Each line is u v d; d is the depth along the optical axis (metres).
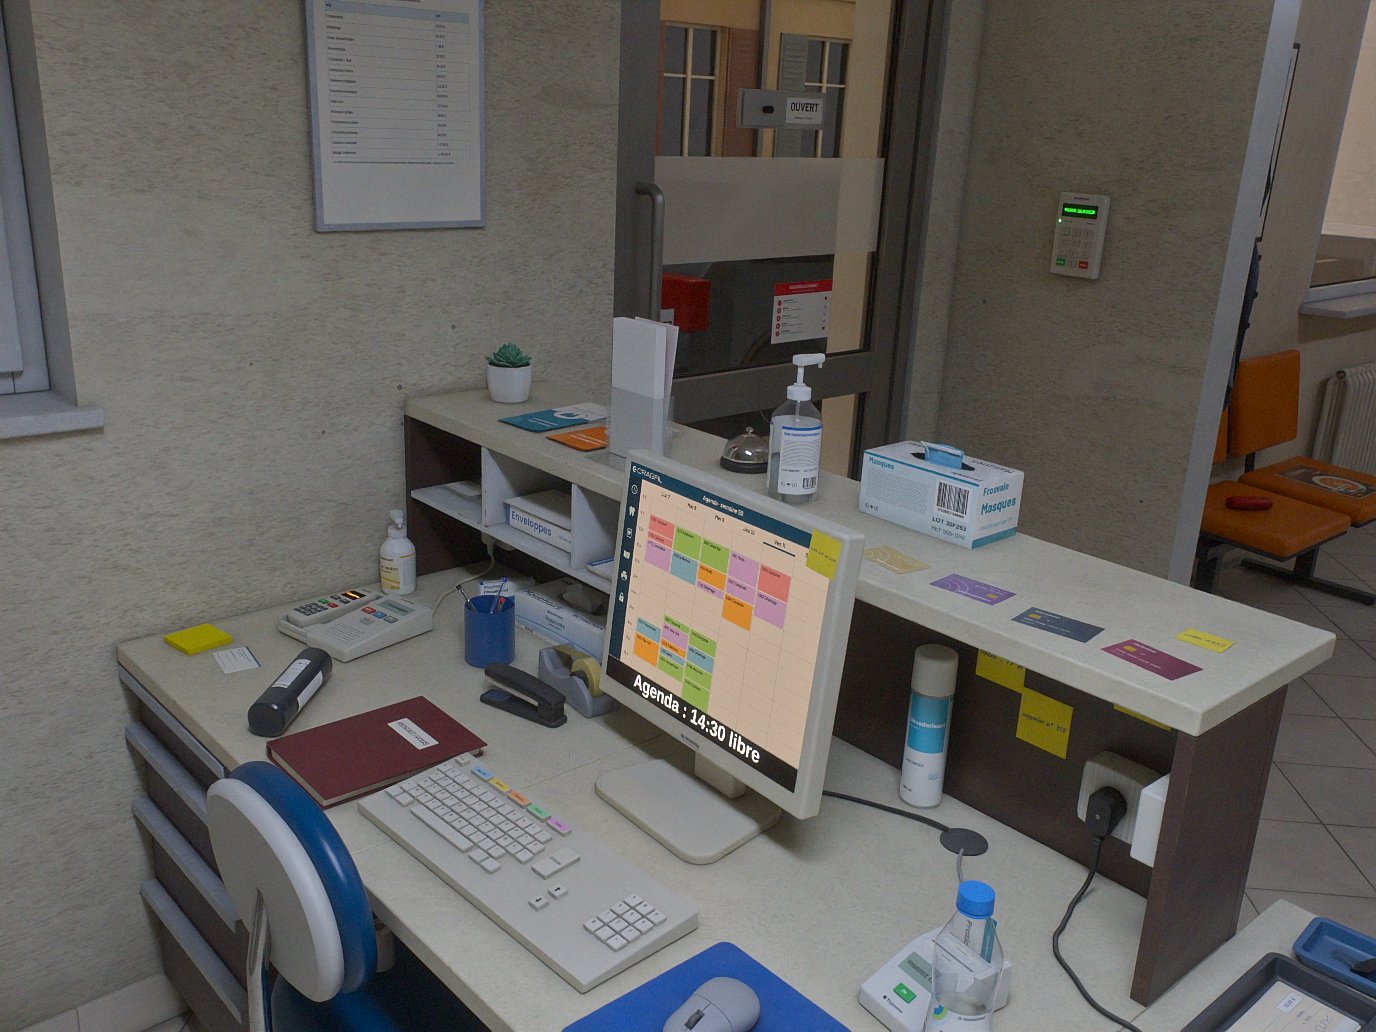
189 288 1.935
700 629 1.548
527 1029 1.219
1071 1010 1.282
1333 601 4.506
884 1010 1.240
